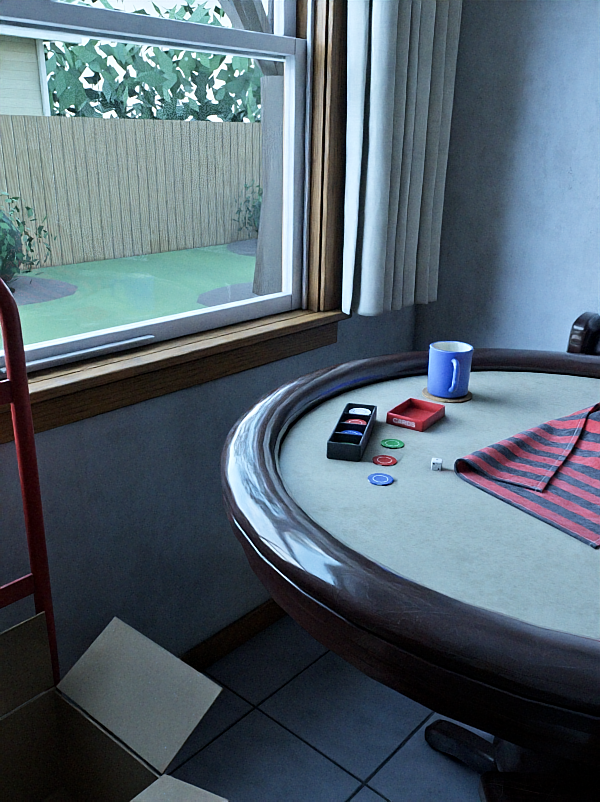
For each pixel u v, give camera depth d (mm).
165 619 1687
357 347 1995
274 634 1951
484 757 1488
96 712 1093
